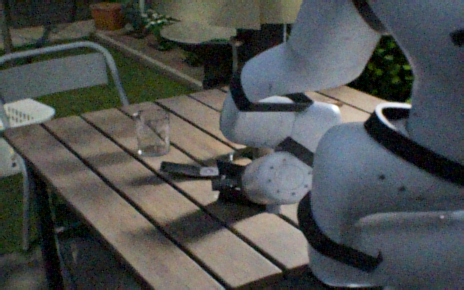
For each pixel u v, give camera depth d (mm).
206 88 1399
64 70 2252
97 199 1338
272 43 1402
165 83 4147
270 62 776
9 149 2938
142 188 1378
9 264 2367
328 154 610
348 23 662
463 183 594
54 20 5601
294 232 1211
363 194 602
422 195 602
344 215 617
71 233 2540
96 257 2398
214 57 2939
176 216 1271
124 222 1254
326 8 659
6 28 4040
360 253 641
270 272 1098
